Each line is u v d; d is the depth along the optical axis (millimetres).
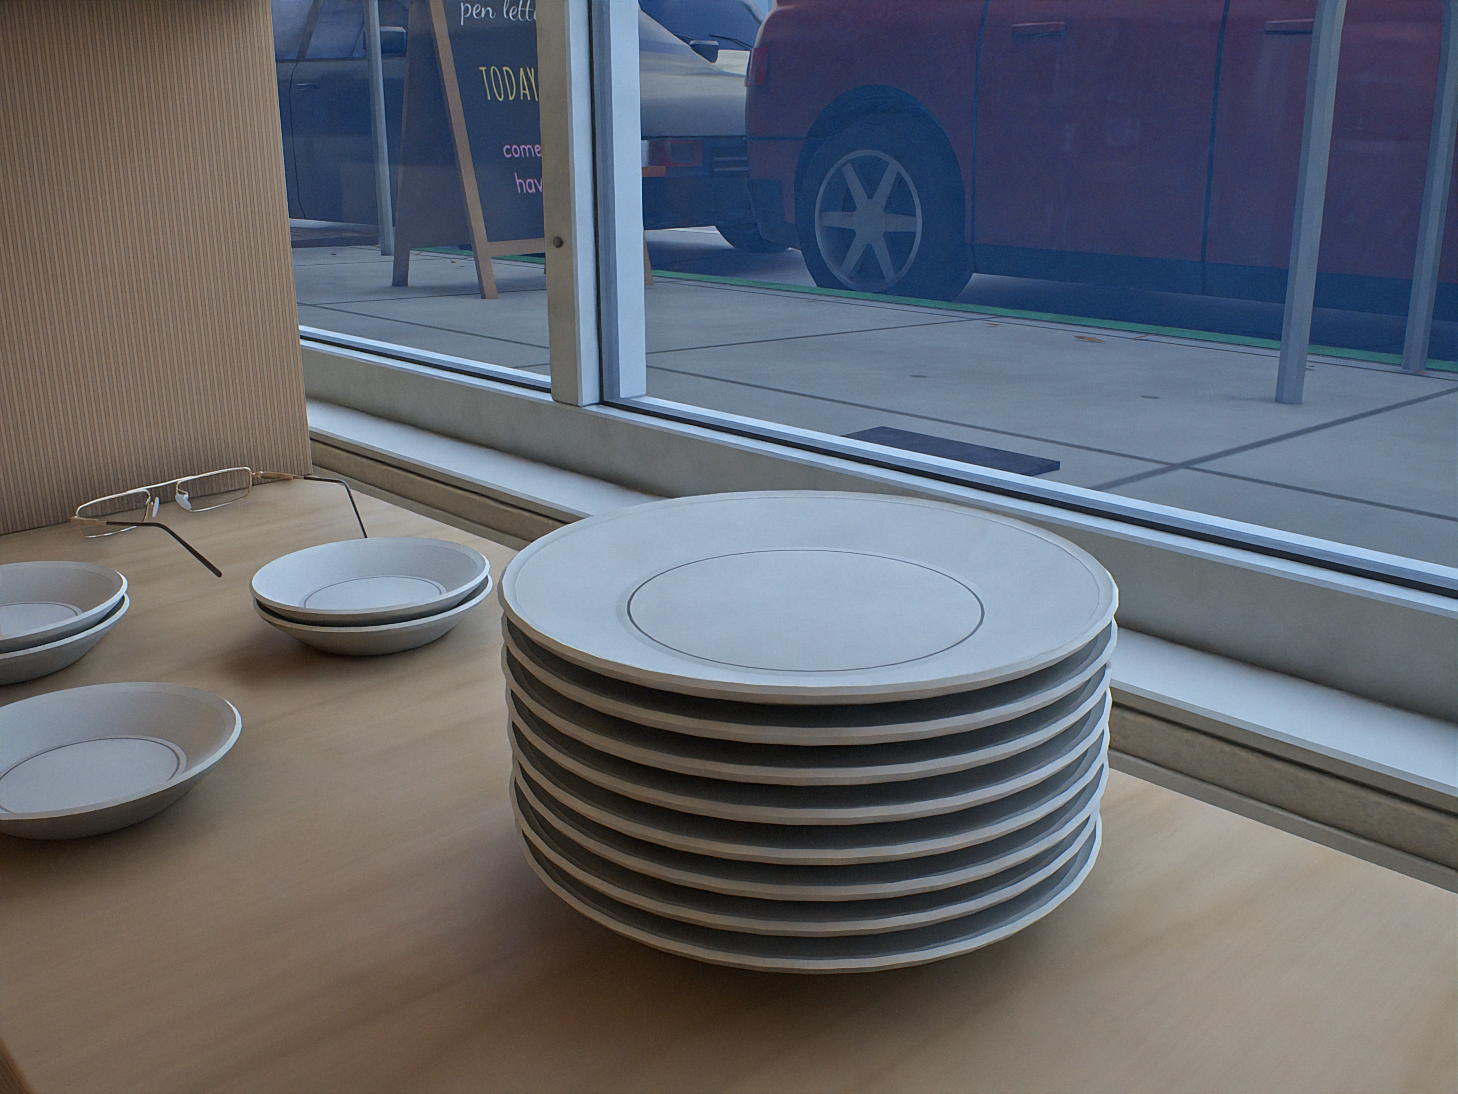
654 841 366
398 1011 380
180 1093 346
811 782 349
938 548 482
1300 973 394
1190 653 658
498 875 451
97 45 806
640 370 1028
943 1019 376
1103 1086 348
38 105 790
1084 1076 352
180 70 844
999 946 410
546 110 950
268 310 922
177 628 674
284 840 472
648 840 368
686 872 365
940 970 398
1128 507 719
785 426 932
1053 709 390
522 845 426
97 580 659
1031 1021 375
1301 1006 379
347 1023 375
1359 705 597
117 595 626
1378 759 545
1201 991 387
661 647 400
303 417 958
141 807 463
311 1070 355
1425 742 560
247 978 394
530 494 948
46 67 788
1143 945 409
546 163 963
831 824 354
